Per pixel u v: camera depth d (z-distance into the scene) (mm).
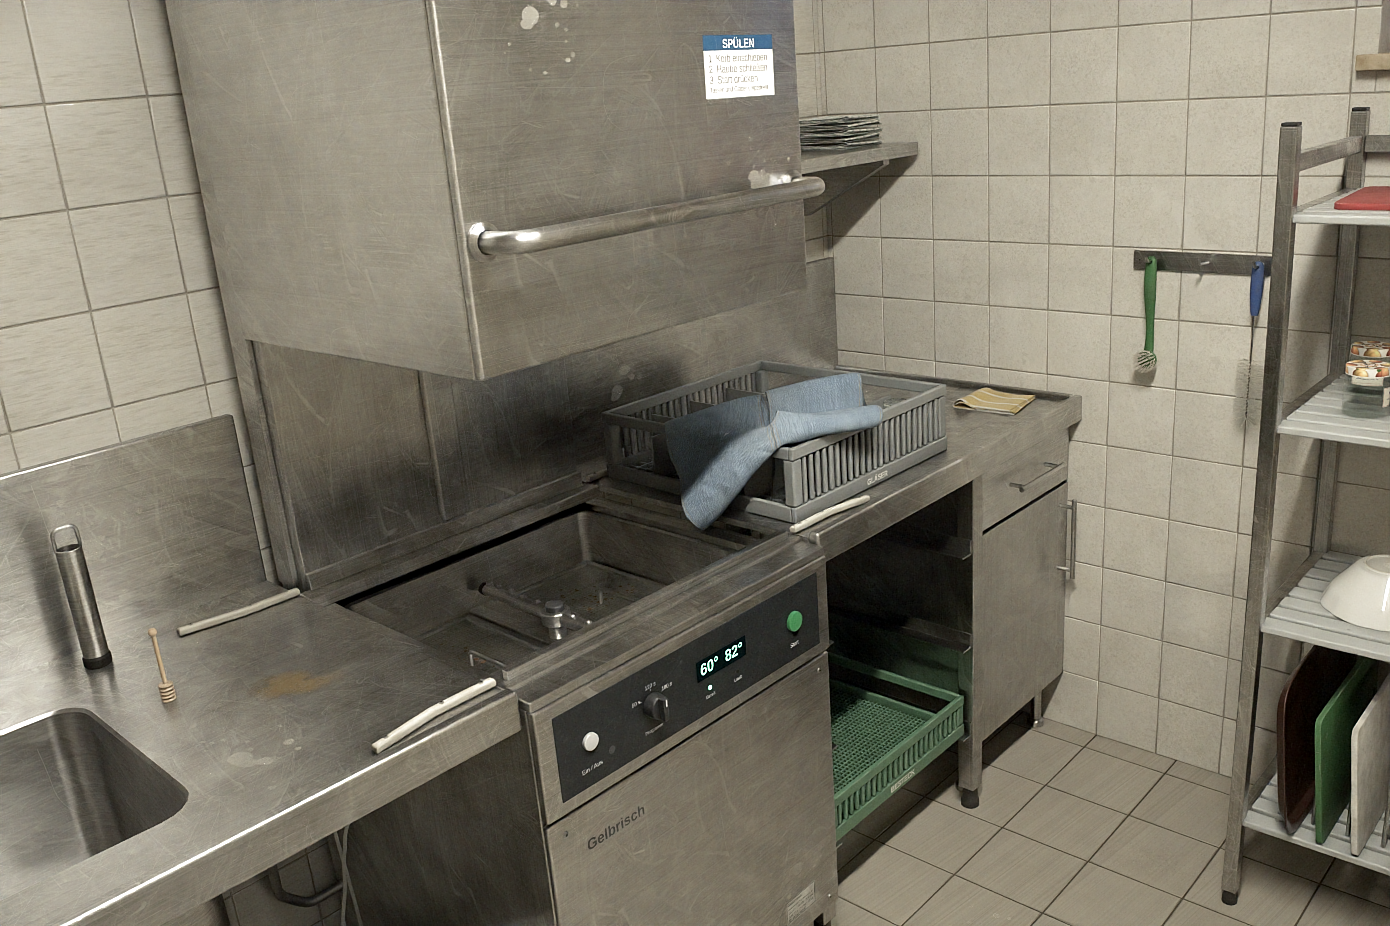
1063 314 2670
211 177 1767
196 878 1251
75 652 1794
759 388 2699
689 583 1848
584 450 2520
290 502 1917
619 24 1487
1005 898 2375
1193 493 2574
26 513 1712
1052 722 2995
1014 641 2694
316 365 1912
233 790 1389
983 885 2419
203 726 1543
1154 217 2464
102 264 1759
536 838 1638
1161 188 2437
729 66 1646
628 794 1724
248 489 1993
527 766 1599
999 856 2504
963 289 2831
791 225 1803
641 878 1777
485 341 1413
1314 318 2300
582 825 1662
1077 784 2729
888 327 3012
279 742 1489
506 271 1419
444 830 1830
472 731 1505
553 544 2297
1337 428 1949
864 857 2539
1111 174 2502
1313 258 2270
